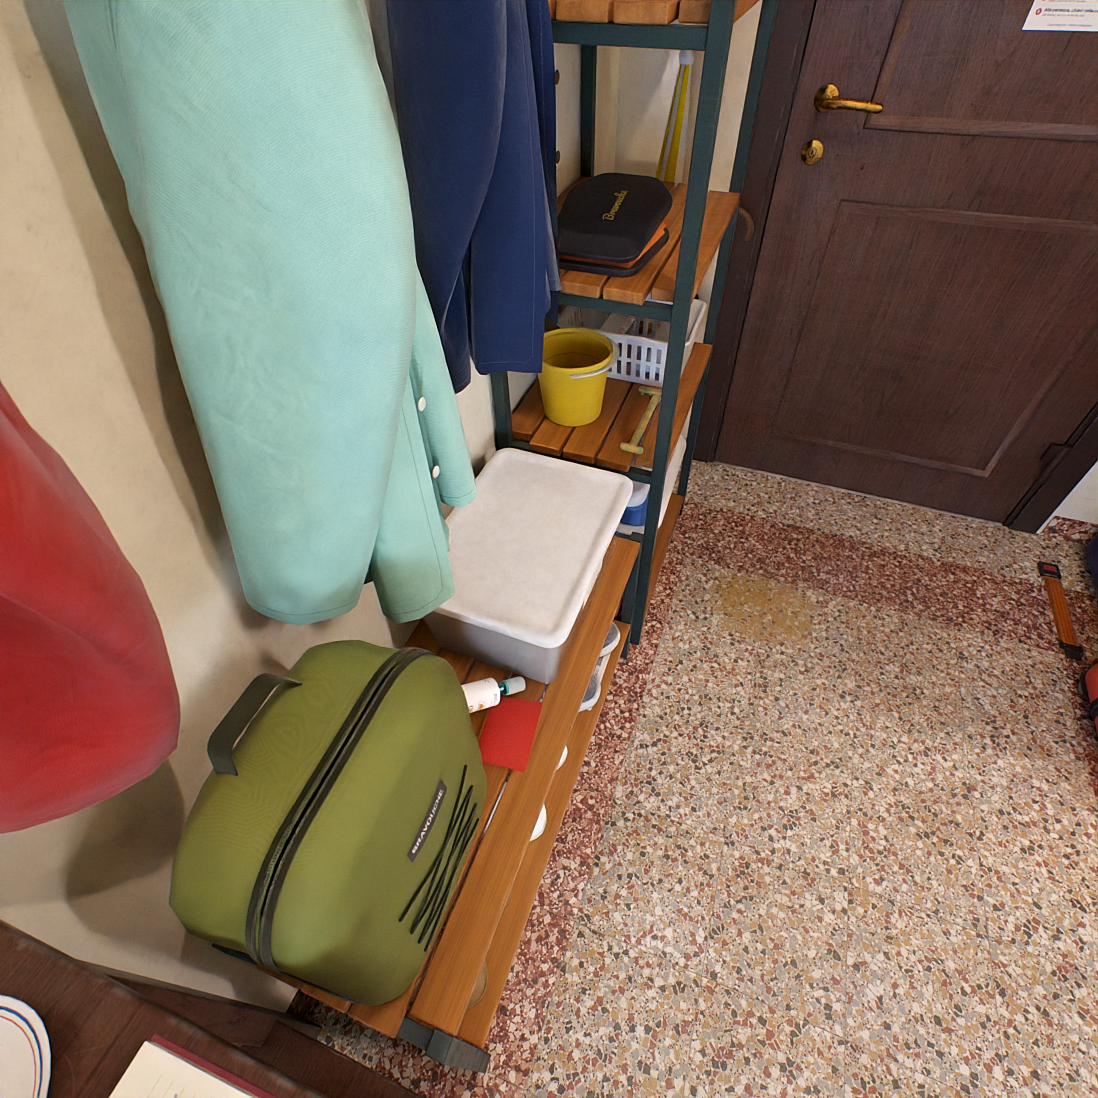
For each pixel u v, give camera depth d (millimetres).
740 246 1558
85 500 357
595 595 1128
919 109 1266
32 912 526
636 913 1157
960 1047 1023
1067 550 1793
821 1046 1023
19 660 360
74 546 301
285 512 546
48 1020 432
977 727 1411
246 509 535
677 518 1783
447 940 753
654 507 1209
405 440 598
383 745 500
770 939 1126
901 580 1719
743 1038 1030
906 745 1382
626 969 1096
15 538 271
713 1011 1054
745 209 1495
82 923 576
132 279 470
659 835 1254
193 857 450
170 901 462
